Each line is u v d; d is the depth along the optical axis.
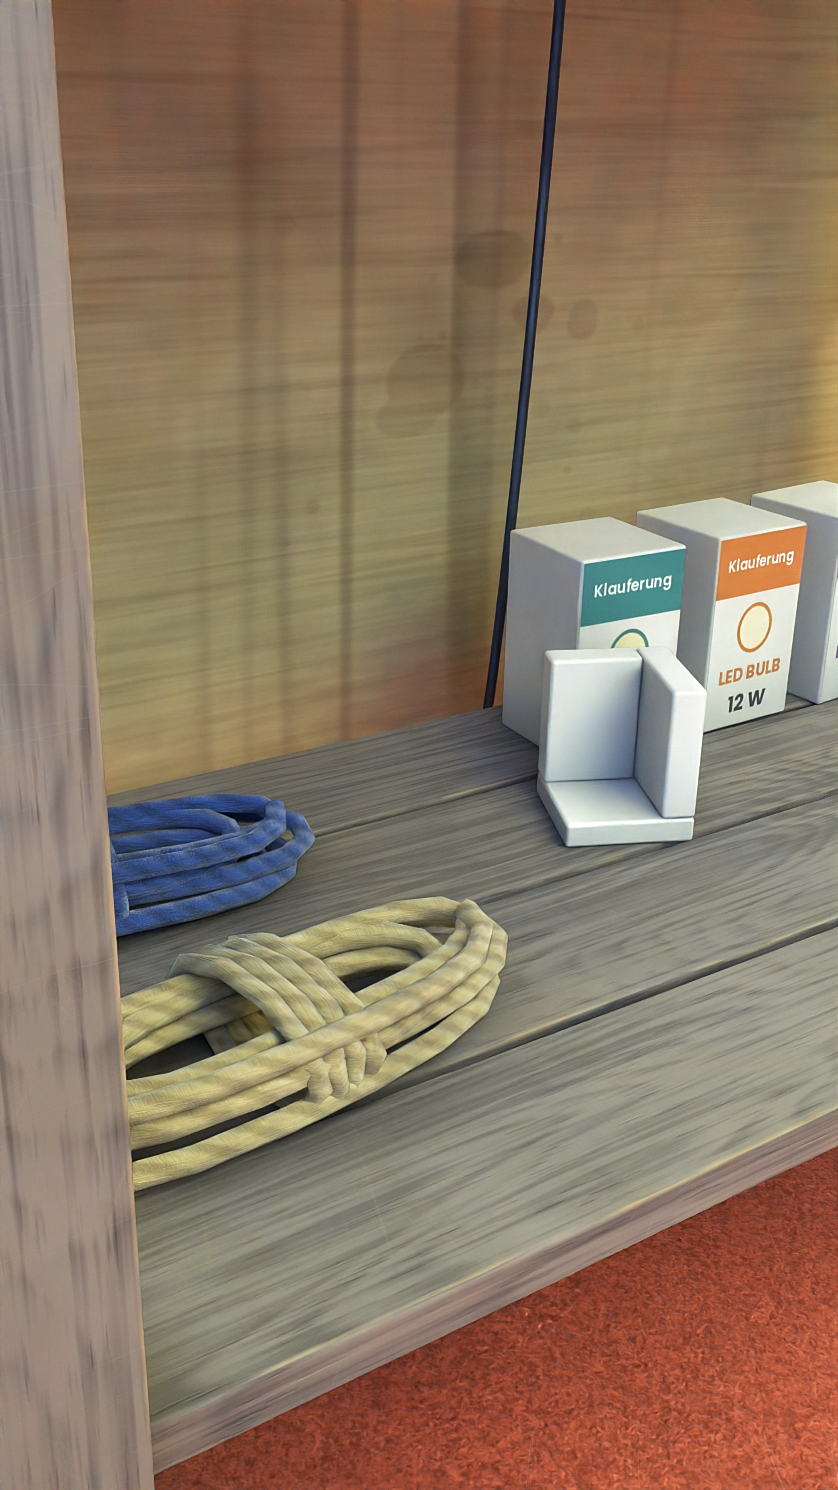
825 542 0.811
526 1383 0.644
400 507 0.846
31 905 0.292
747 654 0.797
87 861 0.296
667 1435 0.620
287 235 0.752
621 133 0.841
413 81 0.761
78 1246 0.328
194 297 0.737
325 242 0.765
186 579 0.787
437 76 0.768
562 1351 0.661
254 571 0.808
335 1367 0.406
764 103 0.889
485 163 0.800
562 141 0.822
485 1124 0.490
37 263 0.251
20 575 0.268
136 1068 0.514
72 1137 0.317
